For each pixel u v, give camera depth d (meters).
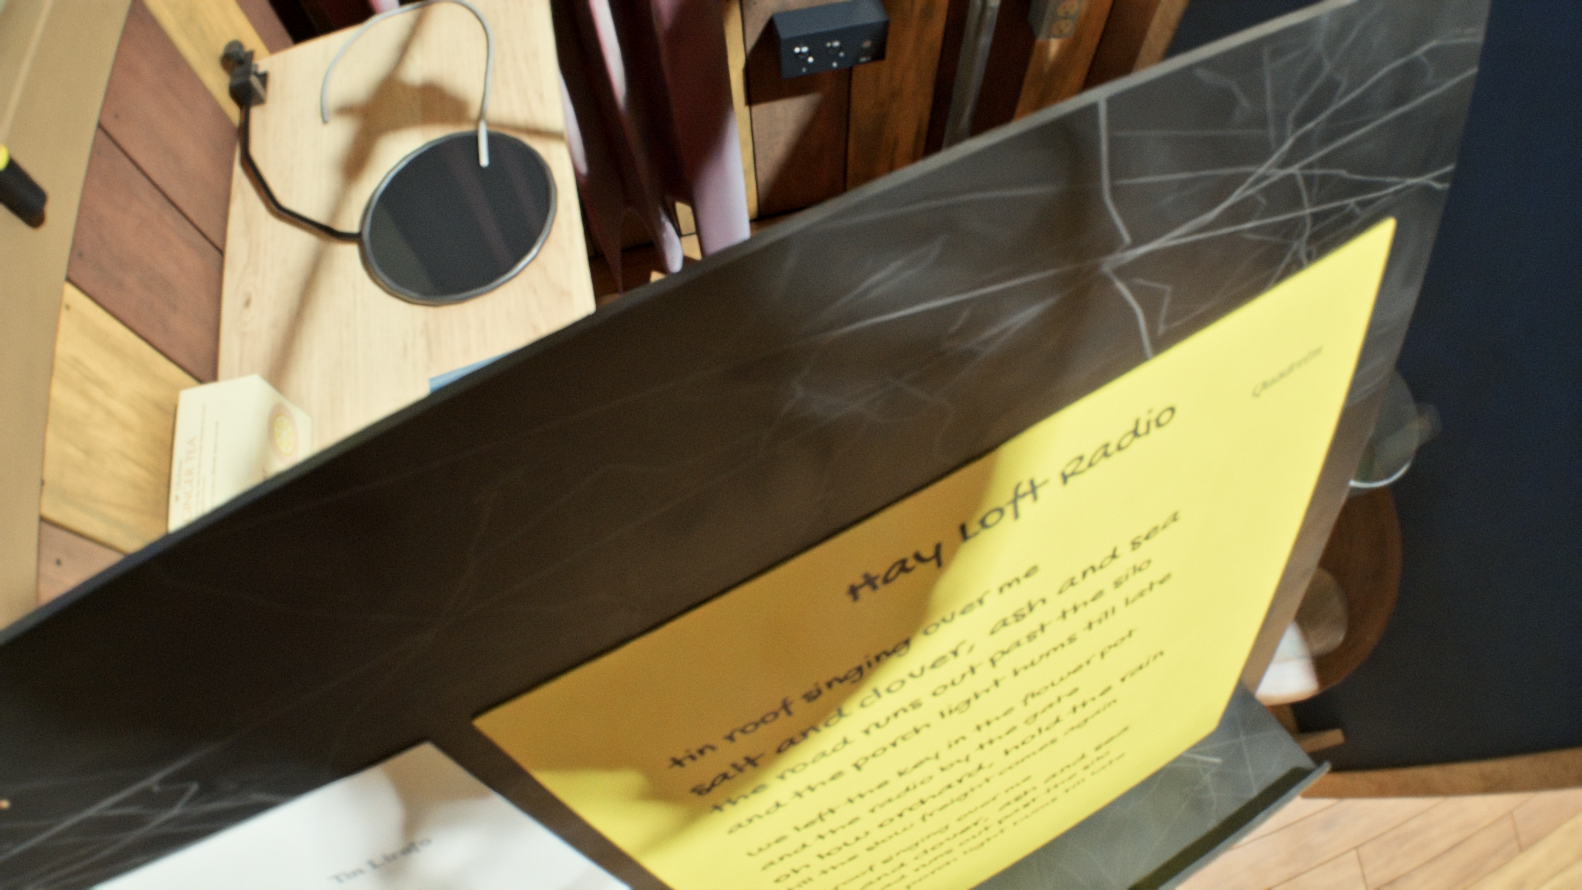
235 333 0.638
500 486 0.114
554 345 0.105
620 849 0.192
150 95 0.573
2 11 0.390
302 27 0.914
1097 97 0.118
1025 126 0.116
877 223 0.115
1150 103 0.122
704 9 0.952
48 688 0.098
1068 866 0.347
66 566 0.407
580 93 1.128
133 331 0.525
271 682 0.116
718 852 0.214
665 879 0.212
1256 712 0.371
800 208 1.624
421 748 0.139
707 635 0.153
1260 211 0.150
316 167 0.698
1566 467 0.579
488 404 0.106
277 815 0.134
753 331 0.117
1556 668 0.609
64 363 0.440
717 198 1.287
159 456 0.528
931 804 0.257
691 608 0.147
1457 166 0.635
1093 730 0.283
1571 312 0.546
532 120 0.705
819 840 0.237
